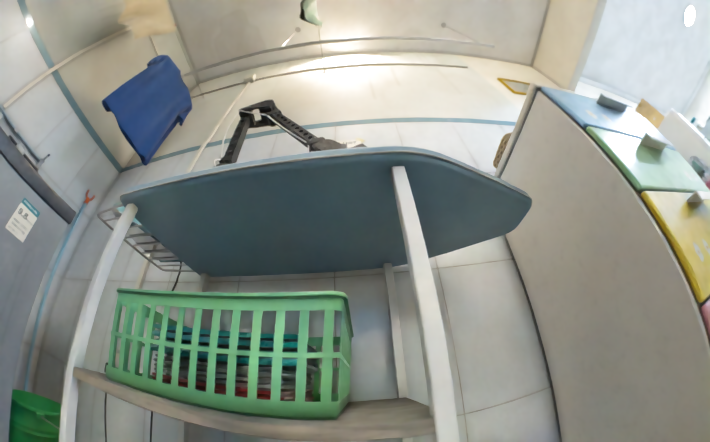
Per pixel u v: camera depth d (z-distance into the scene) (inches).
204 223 17.82
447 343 21.81
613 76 69.65
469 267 26.39
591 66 69.56
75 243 31.74
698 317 4.55
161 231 18.20
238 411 8.55
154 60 35.61
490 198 17.37
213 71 76.50
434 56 74.58
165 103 42.17
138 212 15.78
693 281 5.28
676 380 4.95
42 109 19.48
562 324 17.21
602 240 12.93
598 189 12.94
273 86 62.27
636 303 9.46
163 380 10.30
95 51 28.78
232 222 18.01
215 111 56.81
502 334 21.62
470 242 22.74
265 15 62.56
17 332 8.57
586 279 14.63
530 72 71.91
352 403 16.20
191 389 8.81
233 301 11.21
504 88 58.14
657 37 40.67
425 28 70.07
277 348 10.13
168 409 7.07
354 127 44.01
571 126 14.57
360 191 16.24
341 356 10.64
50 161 24.15
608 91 75.55
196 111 59.47
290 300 11.29
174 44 58.72
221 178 14.28
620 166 10.61
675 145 36.83
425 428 6.89
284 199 16.37
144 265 28.01
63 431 4.71
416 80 58.76
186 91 49.32
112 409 16.35
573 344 15.40
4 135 7.18
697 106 51.98
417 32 71.58
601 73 70.73
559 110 15.50
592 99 16.72
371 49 77.53
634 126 14.27
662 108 72.58
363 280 26.36
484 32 68.79
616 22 46.79
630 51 54.84
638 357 8.45
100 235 33.07
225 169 14.27
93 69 30.17
